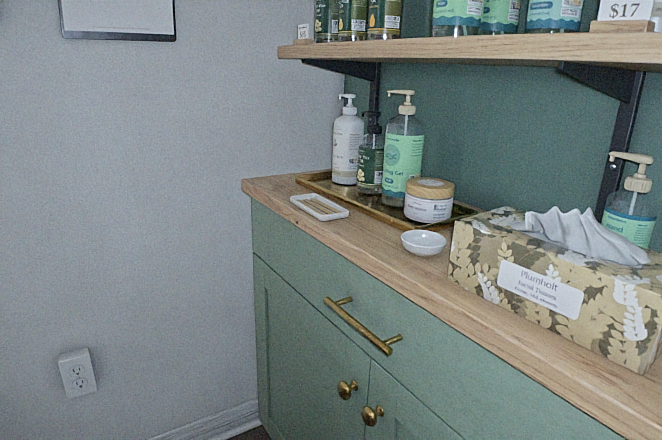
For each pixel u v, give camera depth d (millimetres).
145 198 995
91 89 865
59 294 950
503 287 491
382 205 852
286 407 1092
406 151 796
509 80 767
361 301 701
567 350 419
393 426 679
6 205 840
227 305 1209
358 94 1154
